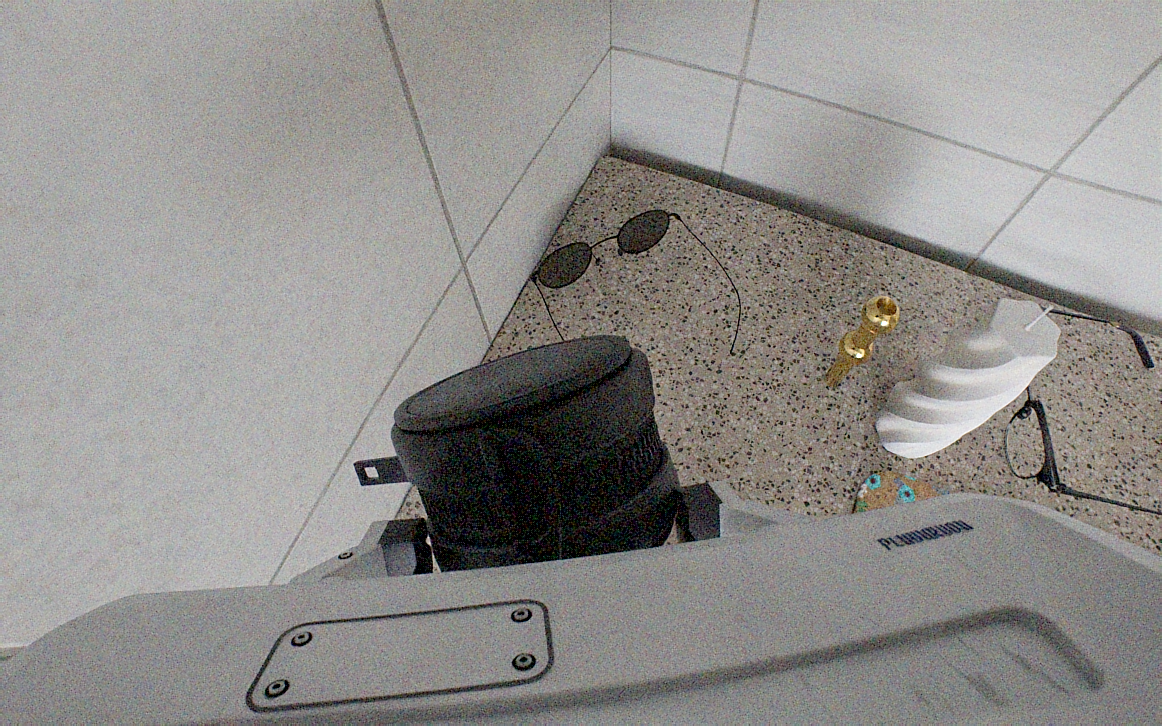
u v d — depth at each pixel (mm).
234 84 165
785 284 463
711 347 438
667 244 488
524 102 359
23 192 122
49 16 116
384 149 248
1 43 110
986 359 277
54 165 126
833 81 407
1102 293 443
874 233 510
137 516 183
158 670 81
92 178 135
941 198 445
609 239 456
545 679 76
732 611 86
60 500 154
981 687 66
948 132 396
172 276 168
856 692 69
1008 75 344
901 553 95
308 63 189
